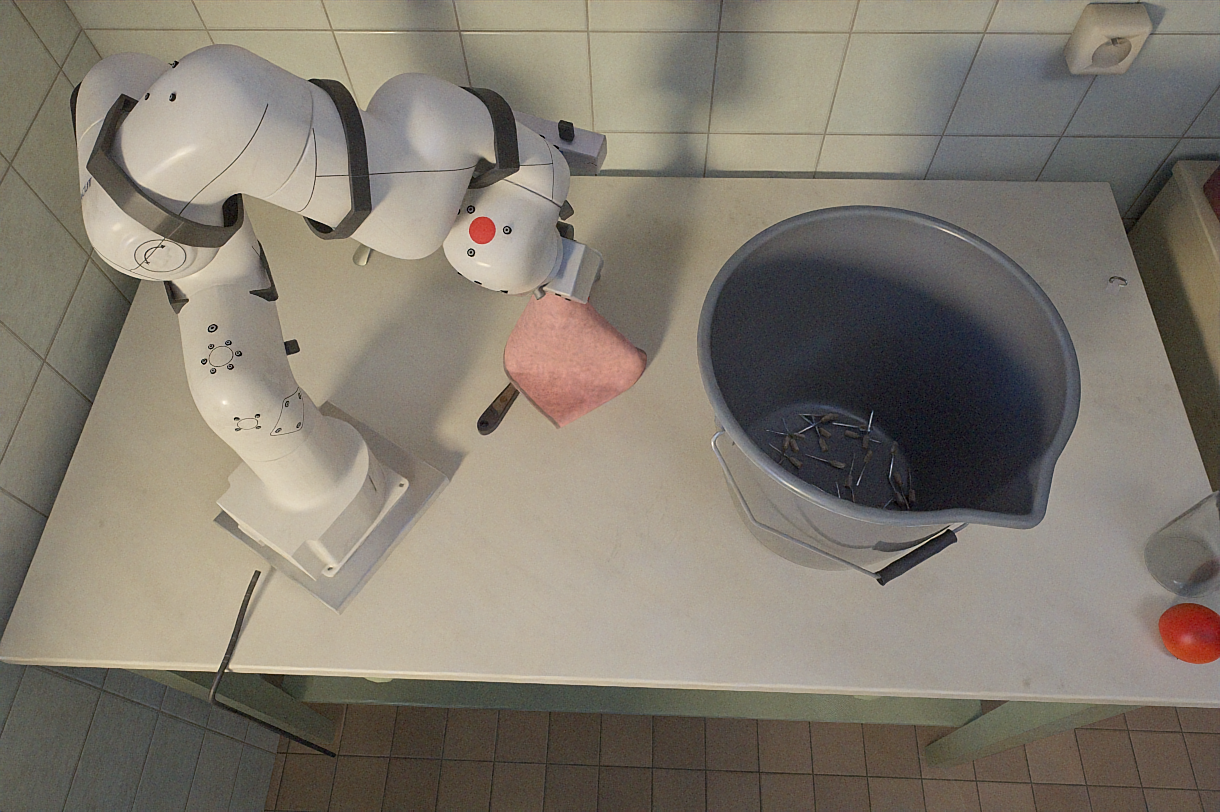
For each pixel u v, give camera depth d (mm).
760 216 1128
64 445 1010
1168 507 913
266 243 1127
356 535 883
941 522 624
